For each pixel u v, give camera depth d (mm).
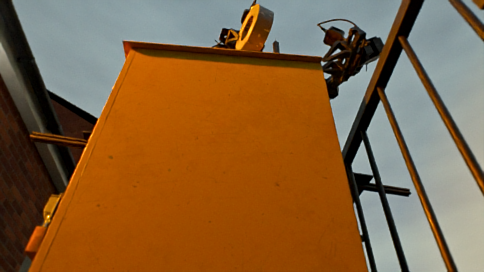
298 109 665
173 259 443
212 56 766
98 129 588
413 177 526
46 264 426
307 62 779
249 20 1059
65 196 494
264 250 461
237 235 473
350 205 522
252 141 597
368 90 707
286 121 639
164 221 479
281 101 678
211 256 450
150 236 462
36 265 424
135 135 585
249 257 453
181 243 459
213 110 644
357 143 790
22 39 2919
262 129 619
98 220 472
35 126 3456
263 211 502
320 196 529
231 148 582
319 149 597
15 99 3221
